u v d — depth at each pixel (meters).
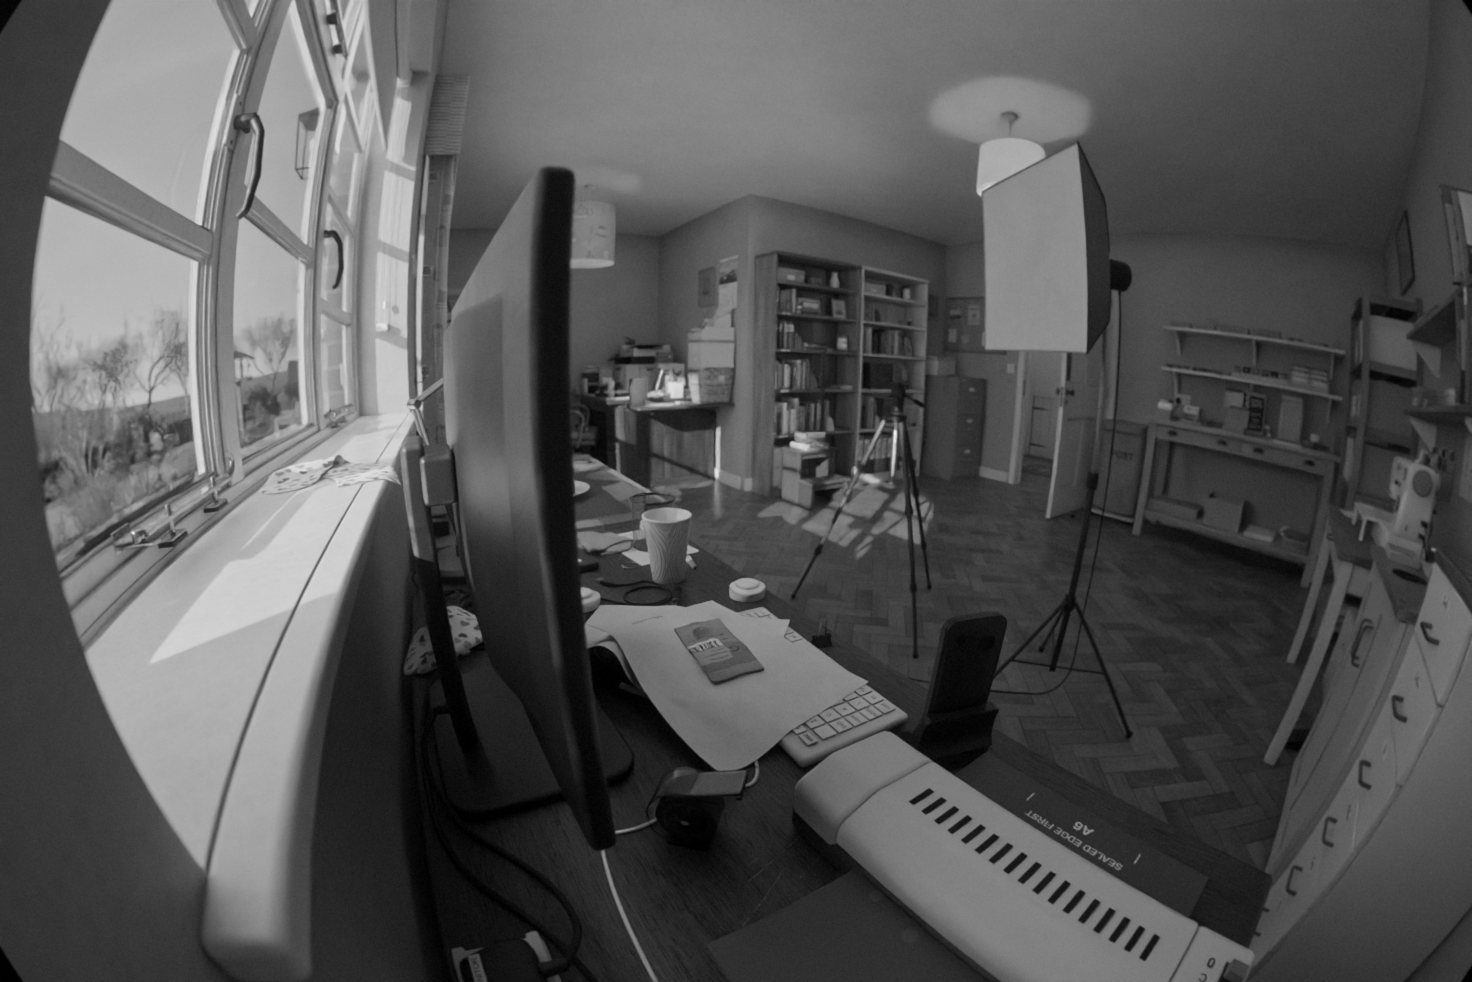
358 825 0.231
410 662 0.575
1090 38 1.229
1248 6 0.617
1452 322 0.497
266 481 0.520
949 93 1.986
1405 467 0.676
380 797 0.305
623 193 3.882
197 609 0.202
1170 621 2.060
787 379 4.202
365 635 0.417
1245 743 1.140
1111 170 2.403
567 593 0.202
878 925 0.257
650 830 0.373
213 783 0.100
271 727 0.137
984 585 2.631
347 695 0.304
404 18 0.779
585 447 5.317
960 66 1.714
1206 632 1.901
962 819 0.300
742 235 4.125
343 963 0.122
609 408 4.505
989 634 0.415
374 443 0.807
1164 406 3.143
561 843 0.348
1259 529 2.712
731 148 2.976
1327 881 0.308
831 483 4.011
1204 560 2.796
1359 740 0.470
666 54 1.801
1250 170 1.668
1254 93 1.043
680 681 0.567
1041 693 1.651
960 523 3.705
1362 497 1.372
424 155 1.555
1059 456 3.689
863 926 0.258
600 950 0.257
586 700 0.216
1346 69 0.526
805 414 4.371
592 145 2.818
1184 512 3.141
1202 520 3.042
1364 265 1.702
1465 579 0.227
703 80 2.062
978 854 0.268
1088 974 0.164
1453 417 0.533
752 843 0.364
